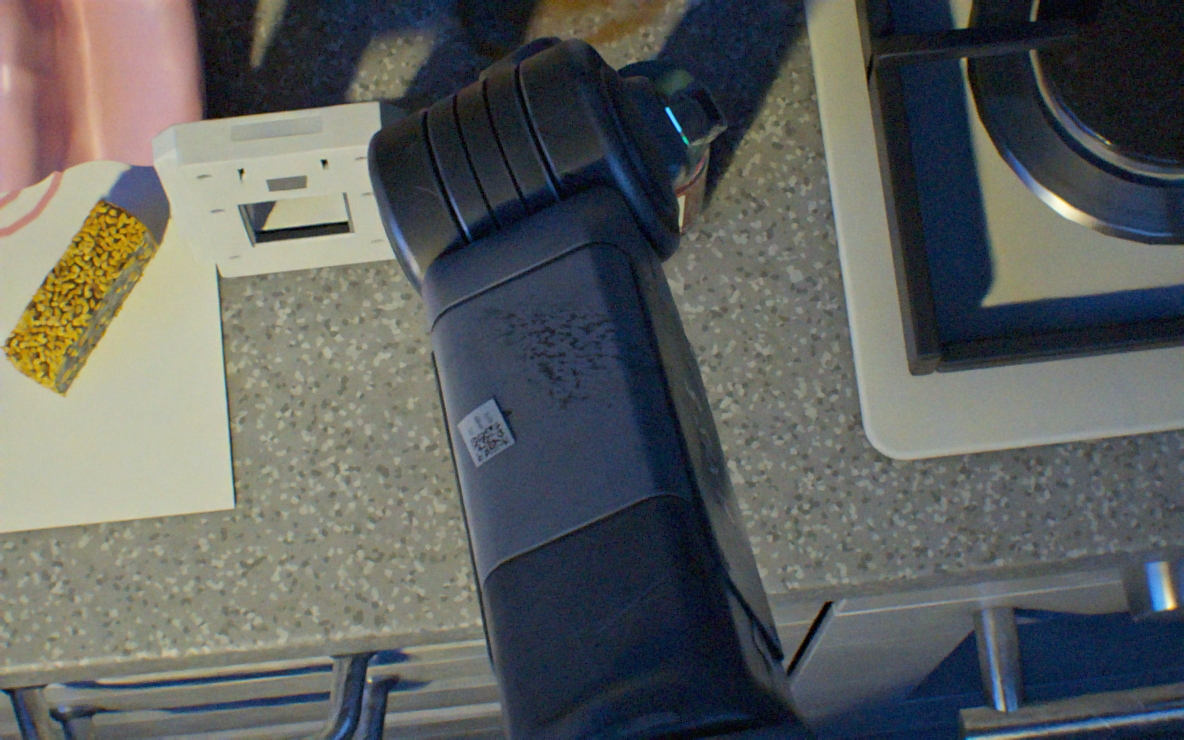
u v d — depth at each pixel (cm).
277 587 92.8
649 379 56.7
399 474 93.9
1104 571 104.5
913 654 124.1
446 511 93.5
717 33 98.2
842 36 97.5
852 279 95.0
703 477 55.7
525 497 55.5
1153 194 95.3
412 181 63.4
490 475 56.4
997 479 93.6
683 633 51.4
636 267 59.7
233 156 83.4
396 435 94.2
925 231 95.4
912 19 97.6
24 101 92.4
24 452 94.0
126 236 93.3
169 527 93.4
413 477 93.8
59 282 92.6
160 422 94.3
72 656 92.2
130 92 94.6
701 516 54.1
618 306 58.3
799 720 51.4
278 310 95.5
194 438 94.1
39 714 102.5
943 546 93.0
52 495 93.6
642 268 60.2
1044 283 94.9
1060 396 93.8
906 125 93.3
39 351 92.2
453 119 64.0
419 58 98.0
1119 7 94.9
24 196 96.6
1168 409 93.6
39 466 93.9
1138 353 94.2
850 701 141.7
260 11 98.6
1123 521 93.2
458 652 108.6
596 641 52.2
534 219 61.8
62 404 94.5
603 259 59.4
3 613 92.6
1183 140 93.7
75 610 92.6
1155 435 94.0
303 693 116.2
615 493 54.6
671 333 60.1
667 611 51.9
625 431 55.6
